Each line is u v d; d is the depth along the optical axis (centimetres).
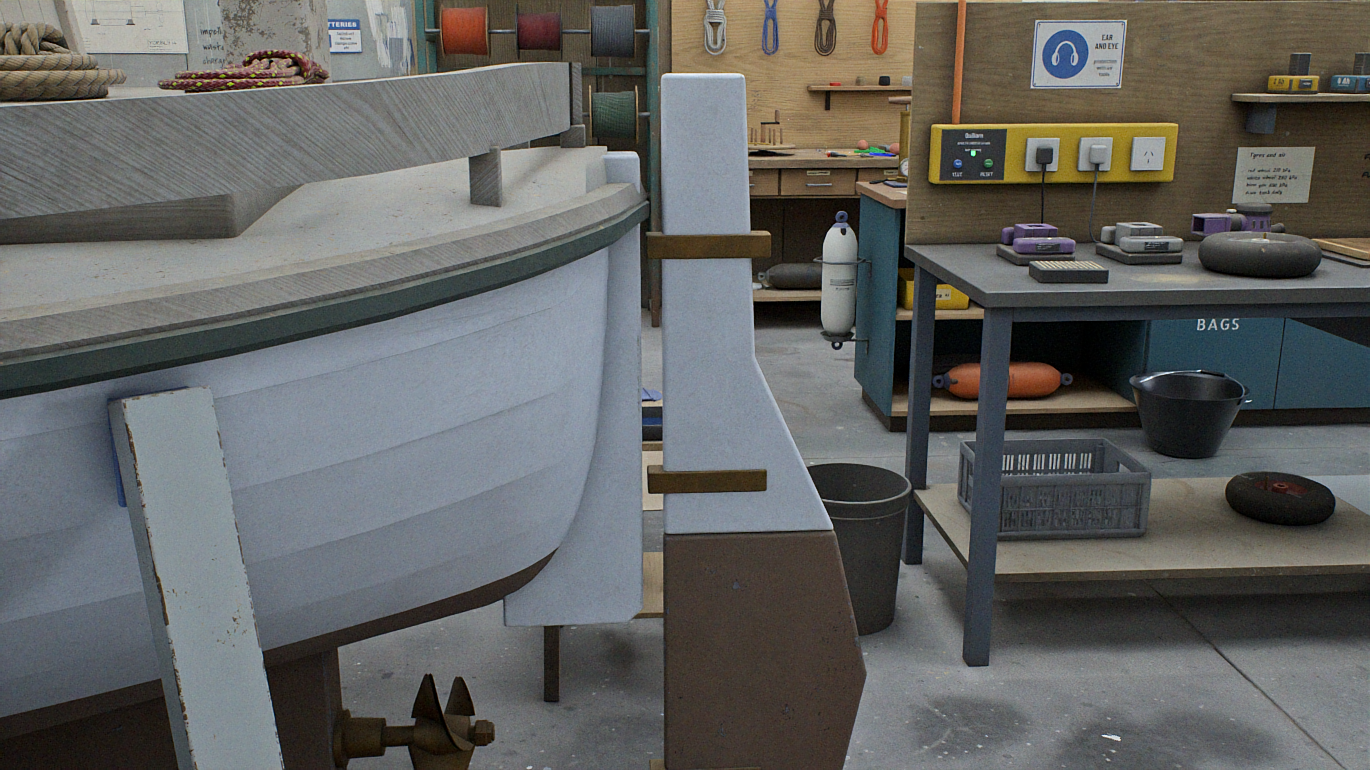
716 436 187.1
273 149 116.8
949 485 347.4
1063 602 325.7
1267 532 313.0
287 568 135.9
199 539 107.2
